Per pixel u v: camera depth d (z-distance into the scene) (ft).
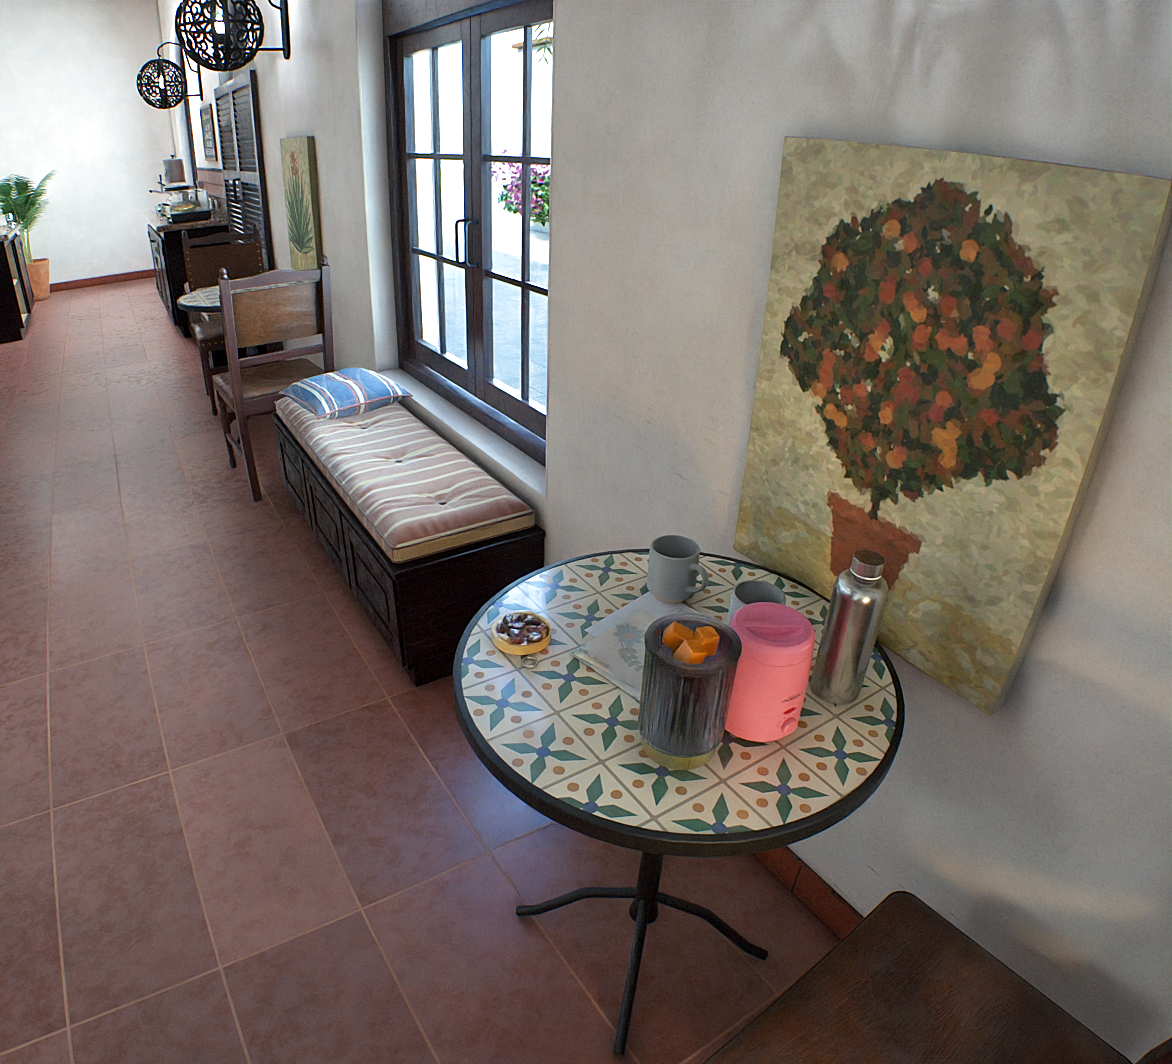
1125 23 2.174
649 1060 4.041
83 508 9.938
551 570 4.262
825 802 2.809
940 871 3.927
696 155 4.167
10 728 6.104
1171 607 2.597
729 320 4.333
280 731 6.372
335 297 11.062
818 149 3.328
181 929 4.604
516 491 7.334
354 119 8.684
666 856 5.396
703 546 5.100
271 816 5.542
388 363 10.199
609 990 4.445
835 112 3.310
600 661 3.522
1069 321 2.584
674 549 4.064
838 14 3.116
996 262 2.768
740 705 3.021
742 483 4.613
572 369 5.926
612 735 3.128
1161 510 2.556
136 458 11.517
